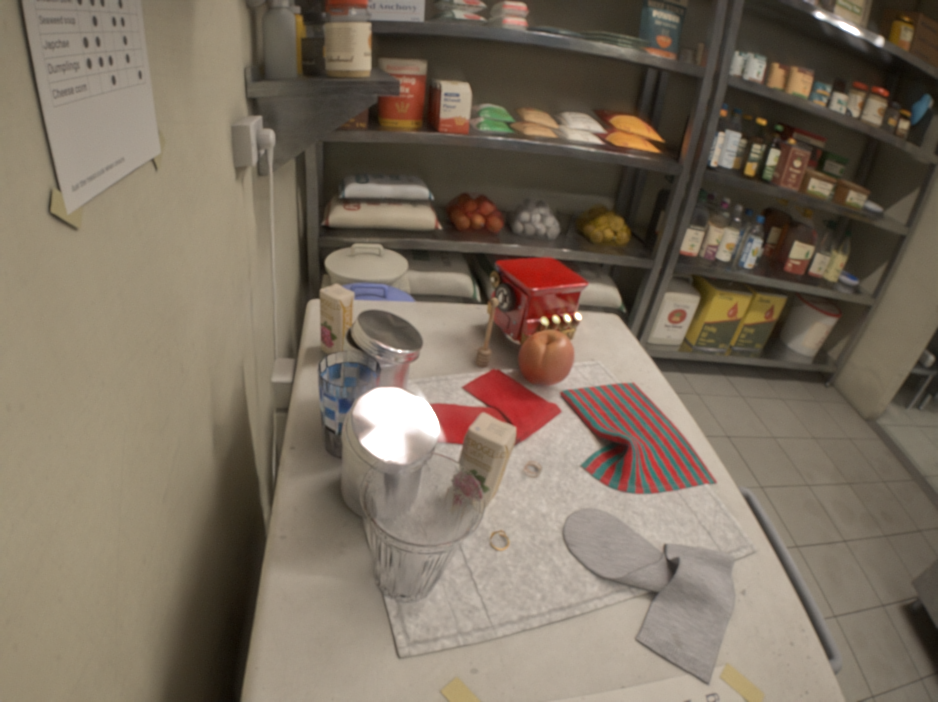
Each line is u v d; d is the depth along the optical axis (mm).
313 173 1686
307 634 411
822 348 2025
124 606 446
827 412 1828
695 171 1474
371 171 2088
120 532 442
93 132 342
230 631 903
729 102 1599
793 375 2075
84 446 376
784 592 383
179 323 593
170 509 580
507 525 487
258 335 1127
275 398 735
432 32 1328
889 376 1596
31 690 285
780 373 2091
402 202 1858
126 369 451
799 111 1521
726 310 1857
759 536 441
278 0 812
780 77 1260
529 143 1525
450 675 374
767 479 1545
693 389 2003
